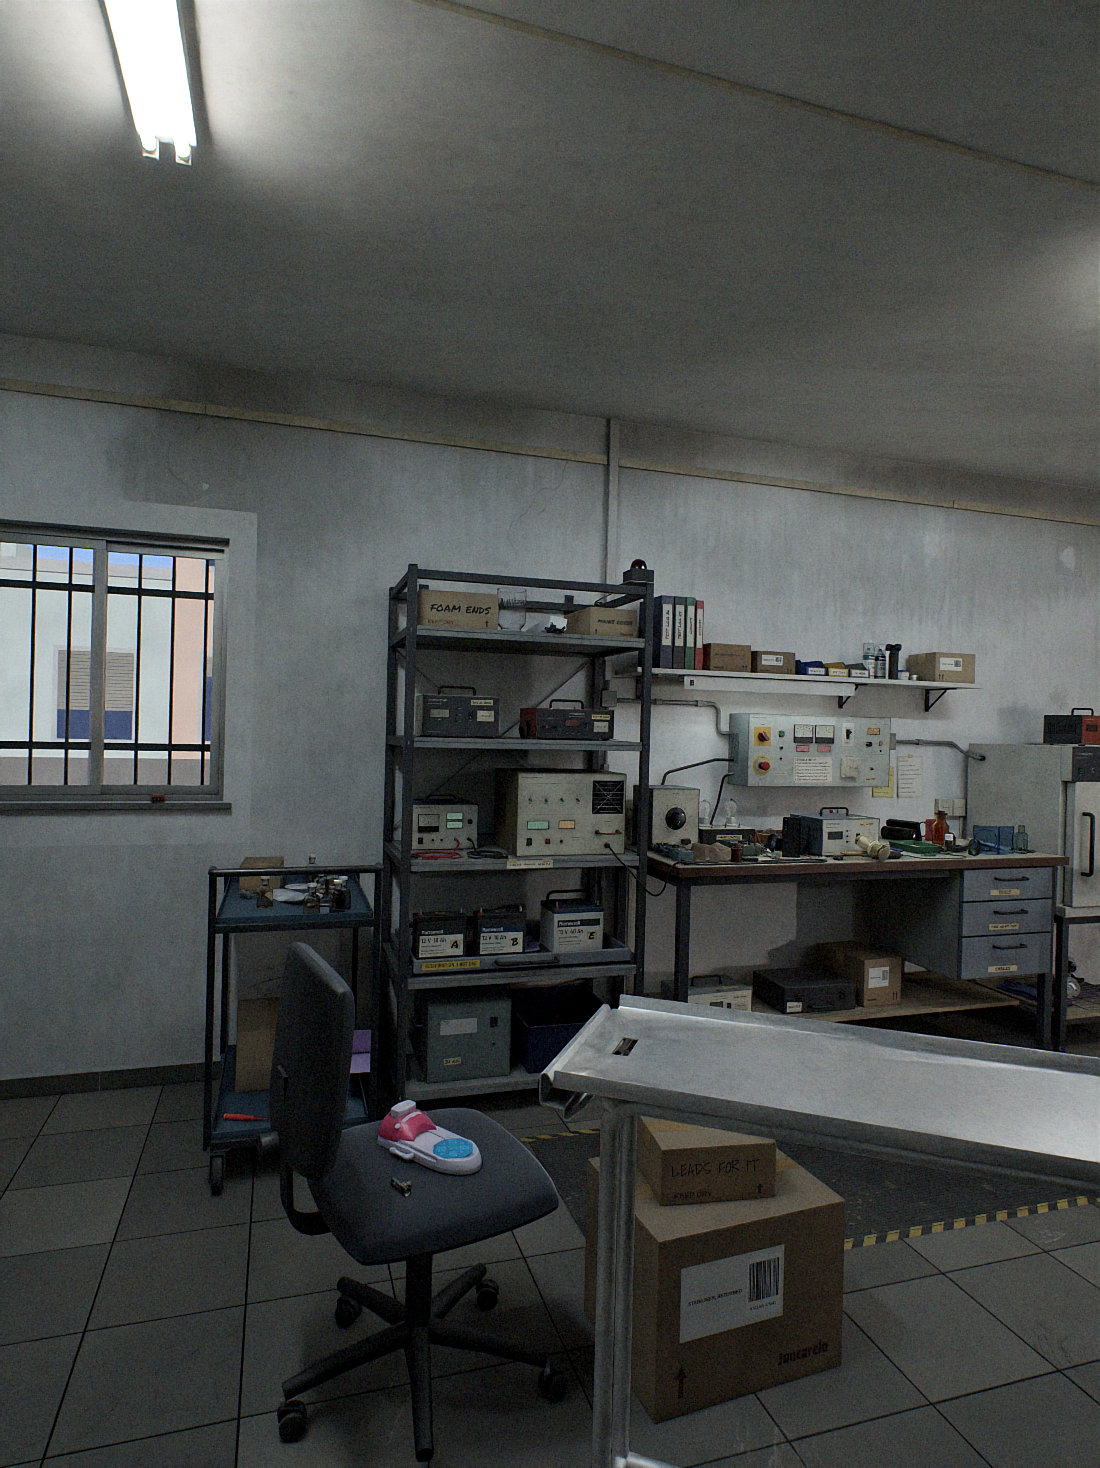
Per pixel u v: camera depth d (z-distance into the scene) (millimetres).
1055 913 3693
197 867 3175
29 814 3008
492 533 3498
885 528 4076
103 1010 3085
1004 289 2512
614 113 1834
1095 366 3012
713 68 1703
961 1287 2100
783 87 1748
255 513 3222
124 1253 2150
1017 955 3464
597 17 1588
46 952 3028
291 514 3261
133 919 3112
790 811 3936
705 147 1934
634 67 1705
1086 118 1814
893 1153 1034
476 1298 2015
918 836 3896
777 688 3651
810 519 3951
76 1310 1940
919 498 4113
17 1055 3005
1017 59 1661
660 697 3733
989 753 4056
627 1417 1266
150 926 3129
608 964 3106
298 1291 2024
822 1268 1806
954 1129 985
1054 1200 2499
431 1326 1731
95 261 2483
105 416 3066
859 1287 2090
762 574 3878
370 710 3359
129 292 2660
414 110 1840
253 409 3216
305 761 3287
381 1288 2042
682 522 3755
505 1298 2017
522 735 3016
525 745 2970
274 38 1655
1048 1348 1897
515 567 3529
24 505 2992
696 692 3785
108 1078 3088
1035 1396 1758
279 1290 2026
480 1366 1801
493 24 1609
